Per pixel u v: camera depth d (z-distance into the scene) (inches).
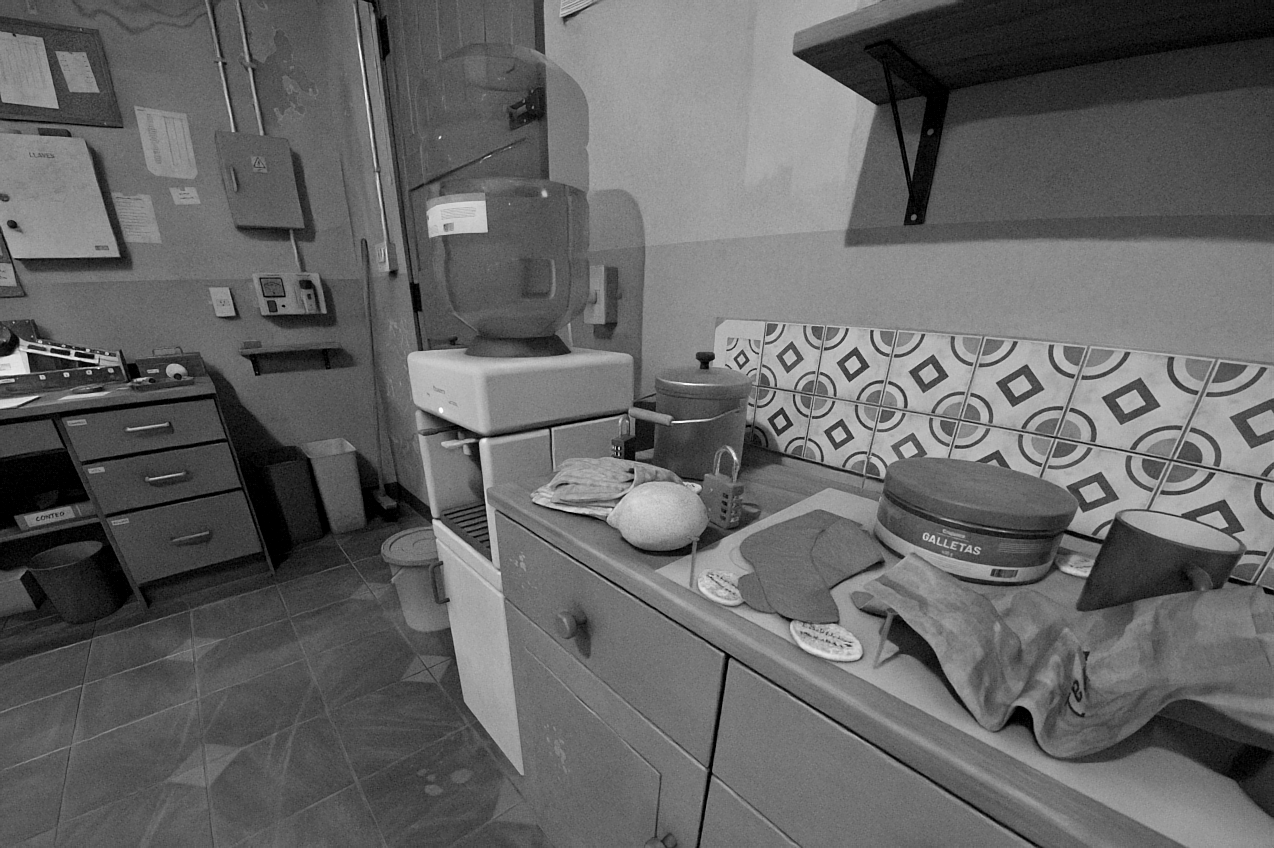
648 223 35.93
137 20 60.40
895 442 26.90
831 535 20.01
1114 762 10.75
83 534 76.55
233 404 84.22
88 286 67.34
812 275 28.04
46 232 60.61
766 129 27.44
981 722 11.77
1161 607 12.59
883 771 12.67
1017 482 19.56
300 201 80.12
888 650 14.52
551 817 34.34
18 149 56.16
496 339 32.66
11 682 54.79
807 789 14.95
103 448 59.77
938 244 22.94
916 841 12.45
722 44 27.74
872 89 21.13
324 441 94.76
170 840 39.10
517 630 29.35
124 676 56.59
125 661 59.00
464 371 29.30
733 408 26.63
